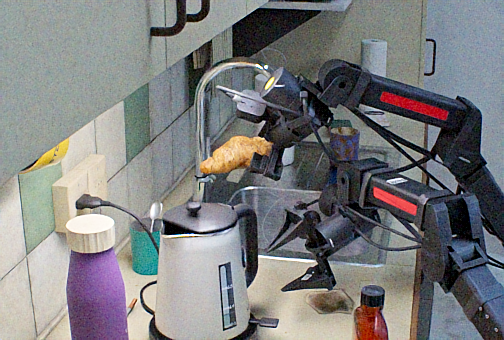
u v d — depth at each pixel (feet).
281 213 6.586
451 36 10.677
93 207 4.464
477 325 3.695
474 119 4.383
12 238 3.962
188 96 6.835
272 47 9.189
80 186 4.520
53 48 1.975
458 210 3.903
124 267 5.213
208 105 7.484
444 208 3.804
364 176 4.361
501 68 10.662
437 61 10.831
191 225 4.050
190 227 4.041
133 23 2.509
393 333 4.423
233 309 4.163
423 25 8.737
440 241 3.776
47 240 4.368
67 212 4.408
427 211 3.832
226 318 4.143
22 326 4.120
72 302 3.705
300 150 7.533
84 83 2.180
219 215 4.144
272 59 9.235
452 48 10.727
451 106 4.407
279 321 4.567
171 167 6.512
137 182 5.749
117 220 5.403
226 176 6.823
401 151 4.656
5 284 3.919
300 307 4.719
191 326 4.116
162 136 6.225
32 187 4.150
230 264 4.106
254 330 4.332
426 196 3.931
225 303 4.123
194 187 6.006
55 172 4.410
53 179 4.391
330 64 4.371
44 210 4.307
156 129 6.073
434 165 11.315
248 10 4.083
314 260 5.292
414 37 8.798
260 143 4.872
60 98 2.039
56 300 4.524
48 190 4.339
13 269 4.001
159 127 6.139
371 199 4.334
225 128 8.097
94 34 2.218
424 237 3.883
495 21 10.476
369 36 8.906
